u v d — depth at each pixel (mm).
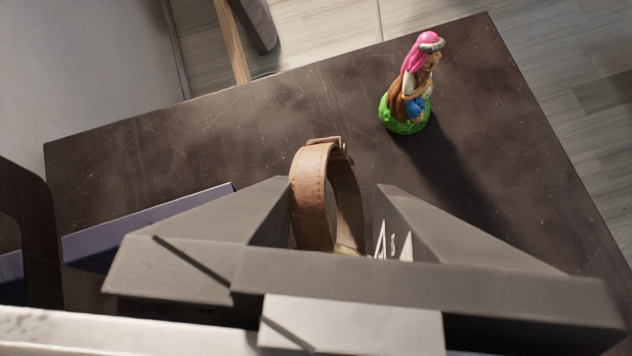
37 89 477
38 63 497
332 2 1444
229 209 93
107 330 58
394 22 1400
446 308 56
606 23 1346
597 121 1240
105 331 58
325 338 53
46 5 563
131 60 867
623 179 1180
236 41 1060
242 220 83
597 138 1223
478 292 58
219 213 88
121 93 747
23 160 413
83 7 693
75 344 57
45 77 503
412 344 53
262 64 1381
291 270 59
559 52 1323
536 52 1328
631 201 1158
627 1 1367
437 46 315
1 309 59
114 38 802
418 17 1401
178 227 74
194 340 57
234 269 64
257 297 58
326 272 59
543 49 1330
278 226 115
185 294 61
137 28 992
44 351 55
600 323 55
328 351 52
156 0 1325
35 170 427
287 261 60
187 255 65
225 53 1405
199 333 58
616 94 1264
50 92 504
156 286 62
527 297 58
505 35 1356
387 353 52
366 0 1437
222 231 74
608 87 1273
